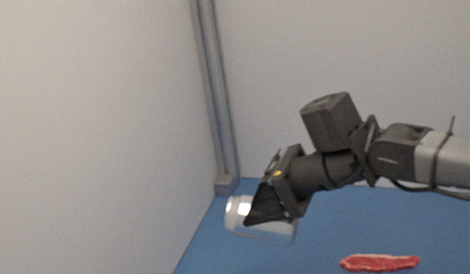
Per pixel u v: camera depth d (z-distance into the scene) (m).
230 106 1.414
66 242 0.907
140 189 1.114
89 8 0.937
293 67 1.326
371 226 1.300
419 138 0.817
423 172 0.805
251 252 1.281
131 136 1.075
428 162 0.794
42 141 0.844
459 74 1.226
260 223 0.976
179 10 1.235
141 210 1.121
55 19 0.860
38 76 0.830
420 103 1.281
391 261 1.190
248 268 1.242
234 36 1.331
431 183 0.798
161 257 1.207
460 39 1.191
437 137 0.812
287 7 1.263
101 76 0.977
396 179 0.847
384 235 1.271
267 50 1.324
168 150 1.216
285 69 1.334
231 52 1.352
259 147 1.455
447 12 1.173
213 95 1.383
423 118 1.295
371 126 0.868
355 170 0.889
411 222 1.294
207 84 1.364
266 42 1.316
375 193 1.392
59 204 0.887
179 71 1.248
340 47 1.272
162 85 1.179
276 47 1.314
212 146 1.434
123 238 1.064
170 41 1.203
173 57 1.219
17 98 0.793
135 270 1.110
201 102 1.361
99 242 0.992
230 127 1.433
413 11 1.191
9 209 0.788
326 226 1.319
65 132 0.893
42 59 0.837
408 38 1.220
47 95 0.850
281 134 1.419
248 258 1.266
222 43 1.348
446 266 1.176
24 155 0.811
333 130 0.861
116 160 1.031
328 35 1.267
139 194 1.111
